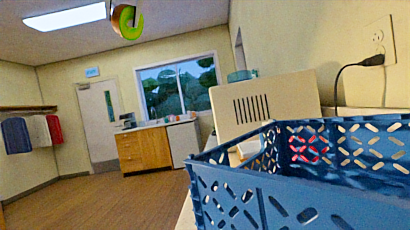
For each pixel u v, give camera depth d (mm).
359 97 526
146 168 3279
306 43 763
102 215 2106
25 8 2200
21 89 3647
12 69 3567
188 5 2706
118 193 2660
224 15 3228
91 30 2906
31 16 2355
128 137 3277
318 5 640
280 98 597
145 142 3254
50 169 3916
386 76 435
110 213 2116
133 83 3806
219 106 616
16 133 3158
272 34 1158
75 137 3991
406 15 375
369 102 495
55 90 3971
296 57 879
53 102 3990
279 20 1005
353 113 505
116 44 3595
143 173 3367
